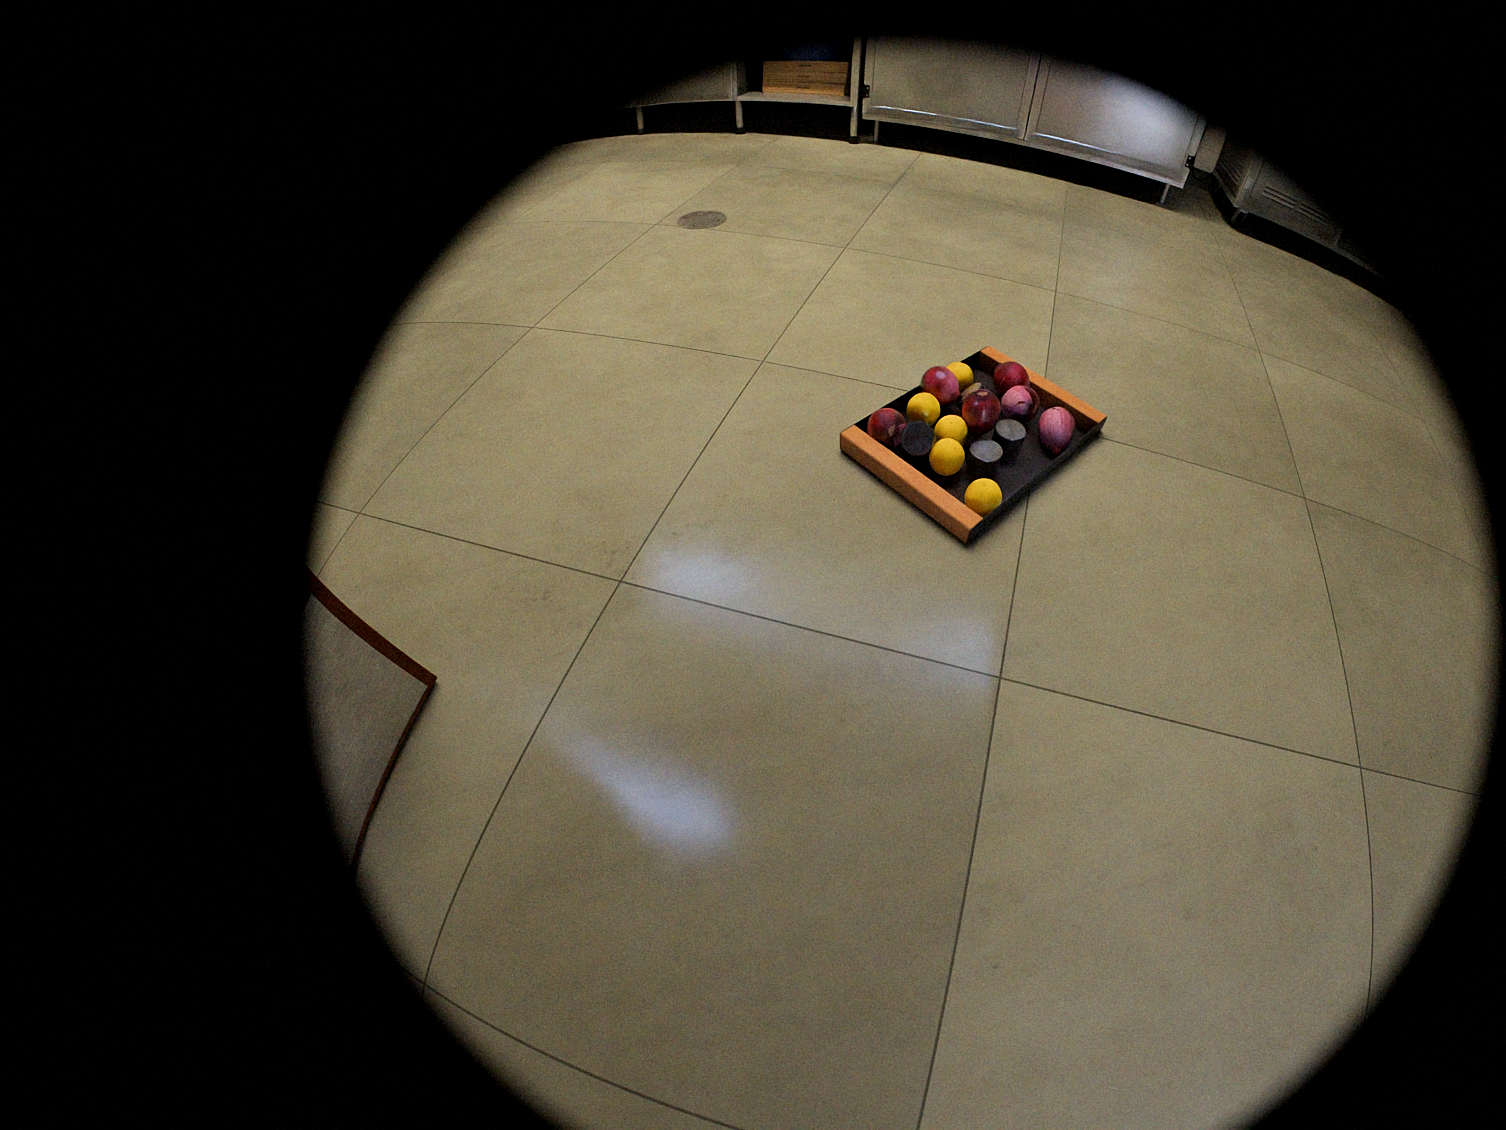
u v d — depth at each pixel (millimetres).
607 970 540
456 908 547
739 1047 518
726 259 1302
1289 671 815
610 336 1098
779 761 677
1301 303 1562
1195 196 2021
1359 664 836
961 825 657
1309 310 1543
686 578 801
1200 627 841
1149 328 1308
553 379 1014
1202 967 592
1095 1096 518
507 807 613
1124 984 579
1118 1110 510
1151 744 733
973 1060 531
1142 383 1170
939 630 795
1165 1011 566
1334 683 812
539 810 616
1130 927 612
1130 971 586
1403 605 918
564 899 571
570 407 973
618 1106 472
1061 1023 555
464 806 606
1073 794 689
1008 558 875
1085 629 819
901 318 1208
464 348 1061
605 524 839
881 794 668
